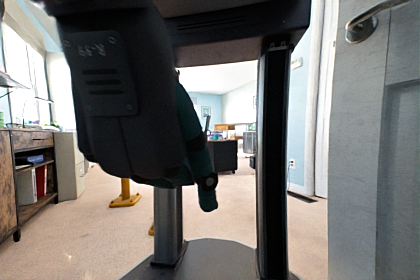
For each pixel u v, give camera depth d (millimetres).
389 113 448
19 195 1474
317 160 1804
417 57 400
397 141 440
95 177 2812
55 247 1108
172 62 104
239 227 1244
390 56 438
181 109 109
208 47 479
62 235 1232
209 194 137
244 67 4548
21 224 1219
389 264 466
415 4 400
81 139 118
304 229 1235
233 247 659
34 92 2724
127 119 99
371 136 471
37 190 1658
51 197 1666
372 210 477
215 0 415
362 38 477
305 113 1855
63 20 89
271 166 484
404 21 417
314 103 1784
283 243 493
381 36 451
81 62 91
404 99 426
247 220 1340
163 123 101
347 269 539
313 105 1780
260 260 527
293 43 453
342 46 524
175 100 107
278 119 472
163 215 559
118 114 98
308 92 1807
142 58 90
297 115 1937
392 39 435
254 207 1566
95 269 915
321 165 1773
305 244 1077
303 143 1886
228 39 447
